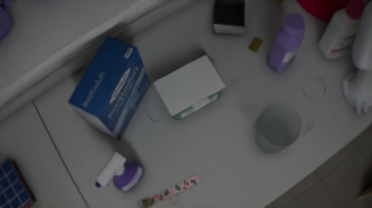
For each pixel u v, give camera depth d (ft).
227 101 3.767
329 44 3.588
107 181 2.808
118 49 3.126
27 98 3.830
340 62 3.814
